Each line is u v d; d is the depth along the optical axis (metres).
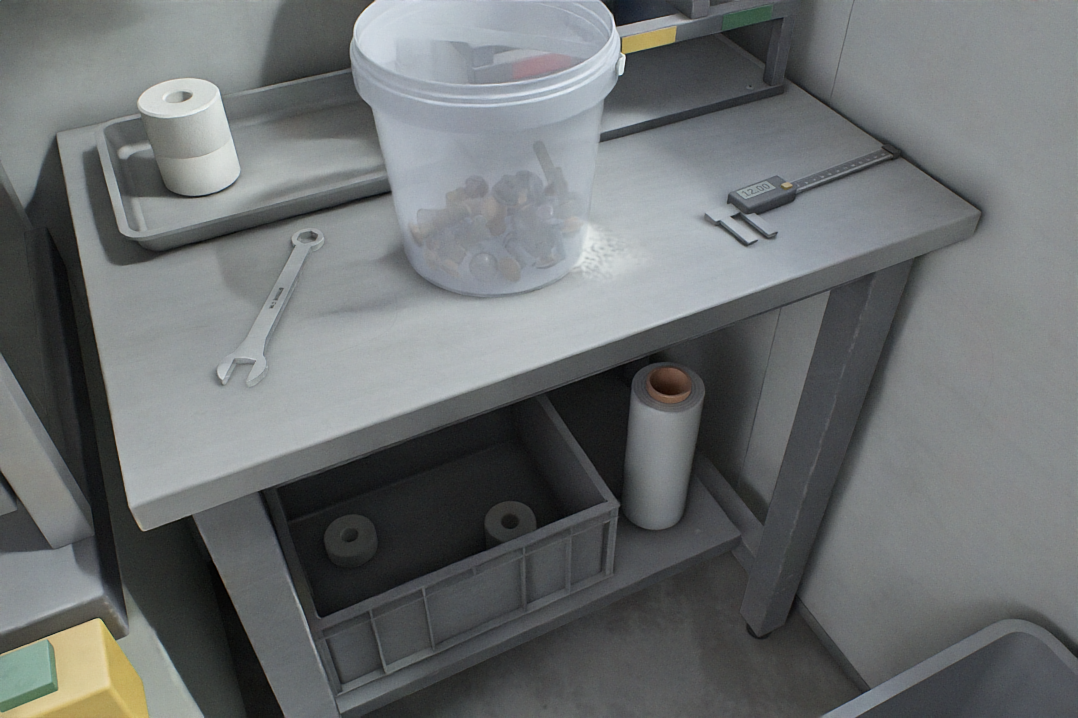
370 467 1.316
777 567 1.237
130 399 0.666
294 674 0.863
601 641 1.392
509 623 1.206
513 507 1.263
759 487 1.419
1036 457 0.892
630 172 0.884
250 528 0.705
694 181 0.871
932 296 0.952
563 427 1.230
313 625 1.018
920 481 1.063
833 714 0.859
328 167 0.891
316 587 1.234
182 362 0.694
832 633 1.355
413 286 0.759
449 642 1.174
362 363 0.692
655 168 0.888
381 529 1.303
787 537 1.187
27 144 0.942
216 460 0.624
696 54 1.040
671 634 1.400
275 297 0.739
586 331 0.717
